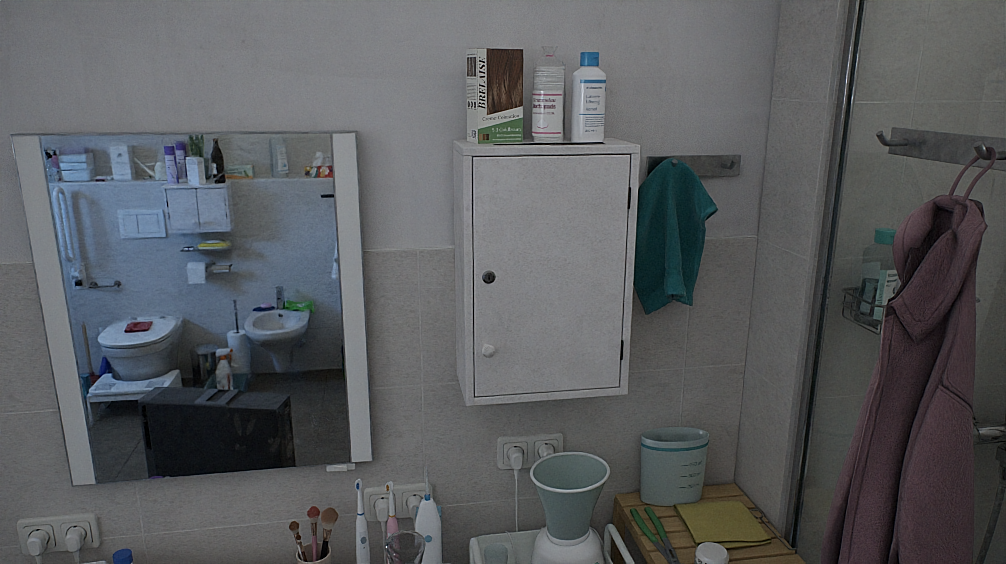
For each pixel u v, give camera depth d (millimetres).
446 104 1447
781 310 1545
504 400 1444
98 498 1529
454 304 1549
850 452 1136
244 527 1603
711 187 1589
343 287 1468
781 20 1498
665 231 1508
